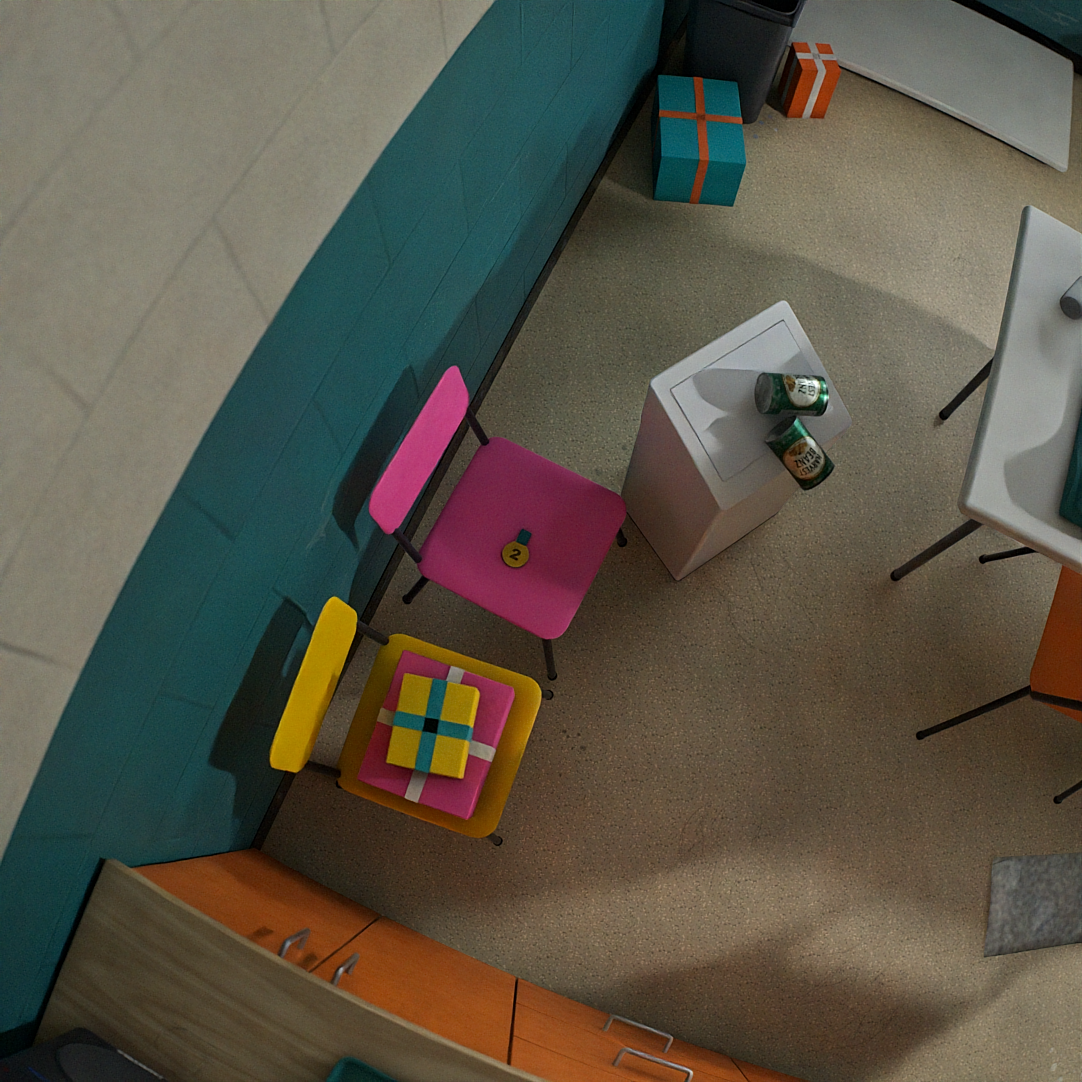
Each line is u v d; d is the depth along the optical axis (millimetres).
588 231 2376
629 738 2012
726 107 2266
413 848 1944
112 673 999
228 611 1277
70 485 783
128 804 1168
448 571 1761
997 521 1385
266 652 1502
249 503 1202
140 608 1012
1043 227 1547
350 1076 1040
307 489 1388
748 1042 1803
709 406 1566
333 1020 1066
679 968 1860
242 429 1092
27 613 784
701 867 1927
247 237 904
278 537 1353
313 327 1162
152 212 728
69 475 775
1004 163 2476
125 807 1161
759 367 1583
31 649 811
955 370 2265
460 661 1714
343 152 1014
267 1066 1043
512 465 1821
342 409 1388
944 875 1902
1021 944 1836
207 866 1475
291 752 1445
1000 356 1470
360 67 947
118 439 834
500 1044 1223
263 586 1372
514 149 1610
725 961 1862
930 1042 1780
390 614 2093
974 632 2067
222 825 1618
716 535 1810
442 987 1427
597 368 2262
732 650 2065
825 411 1609
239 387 1038
